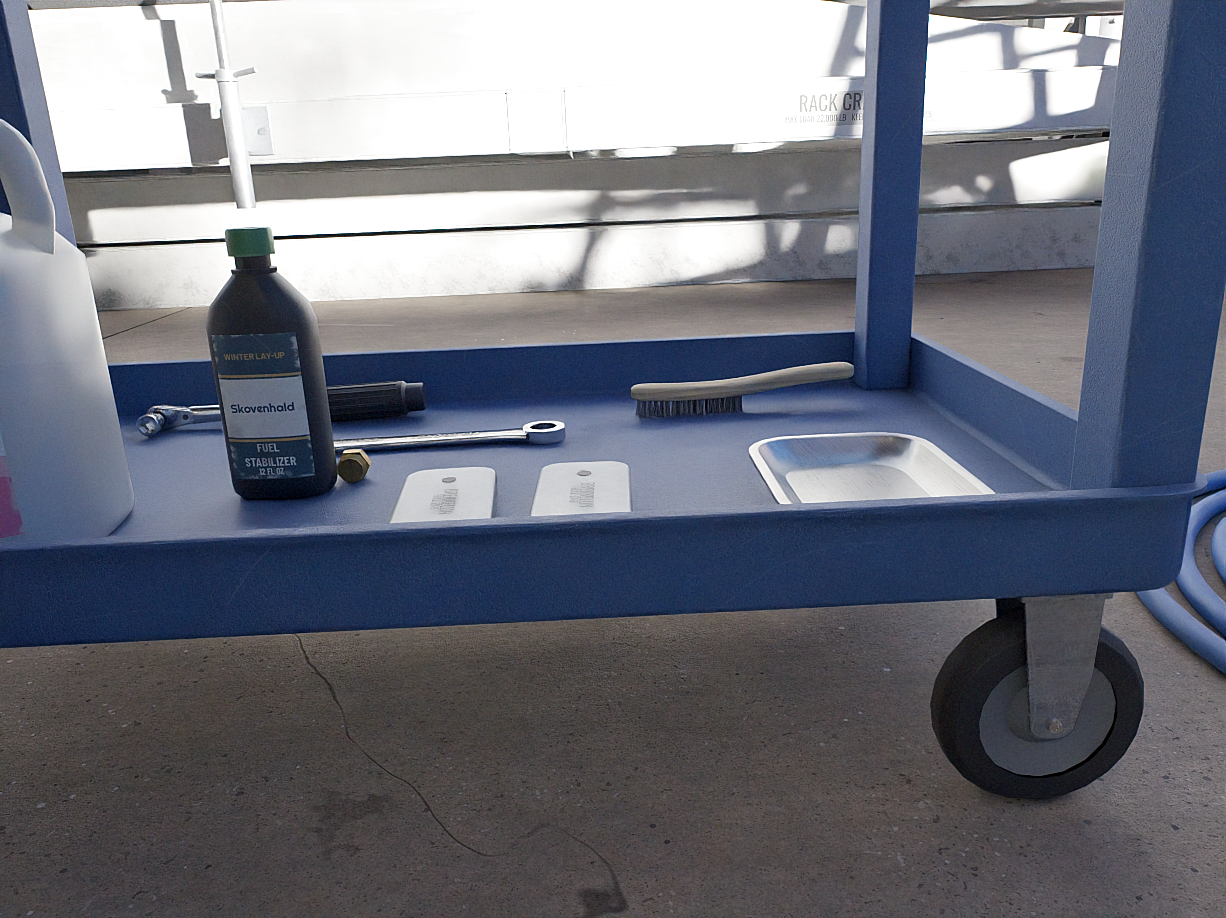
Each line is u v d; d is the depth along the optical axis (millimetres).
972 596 497
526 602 490
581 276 3094
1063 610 527
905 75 838
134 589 481
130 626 487
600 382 960
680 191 3022
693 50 2460
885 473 640
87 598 481
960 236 3092
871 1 844
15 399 534
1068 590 497
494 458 758
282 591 484
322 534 469
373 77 2457
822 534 483
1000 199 3060
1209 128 436
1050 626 530
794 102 2462
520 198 3014
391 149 2468
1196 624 741
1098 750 589
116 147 2446
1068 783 568
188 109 2424
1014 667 543
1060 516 484
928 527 484
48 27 2398
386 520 632
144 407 954
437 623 493
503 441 805
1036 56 2490
